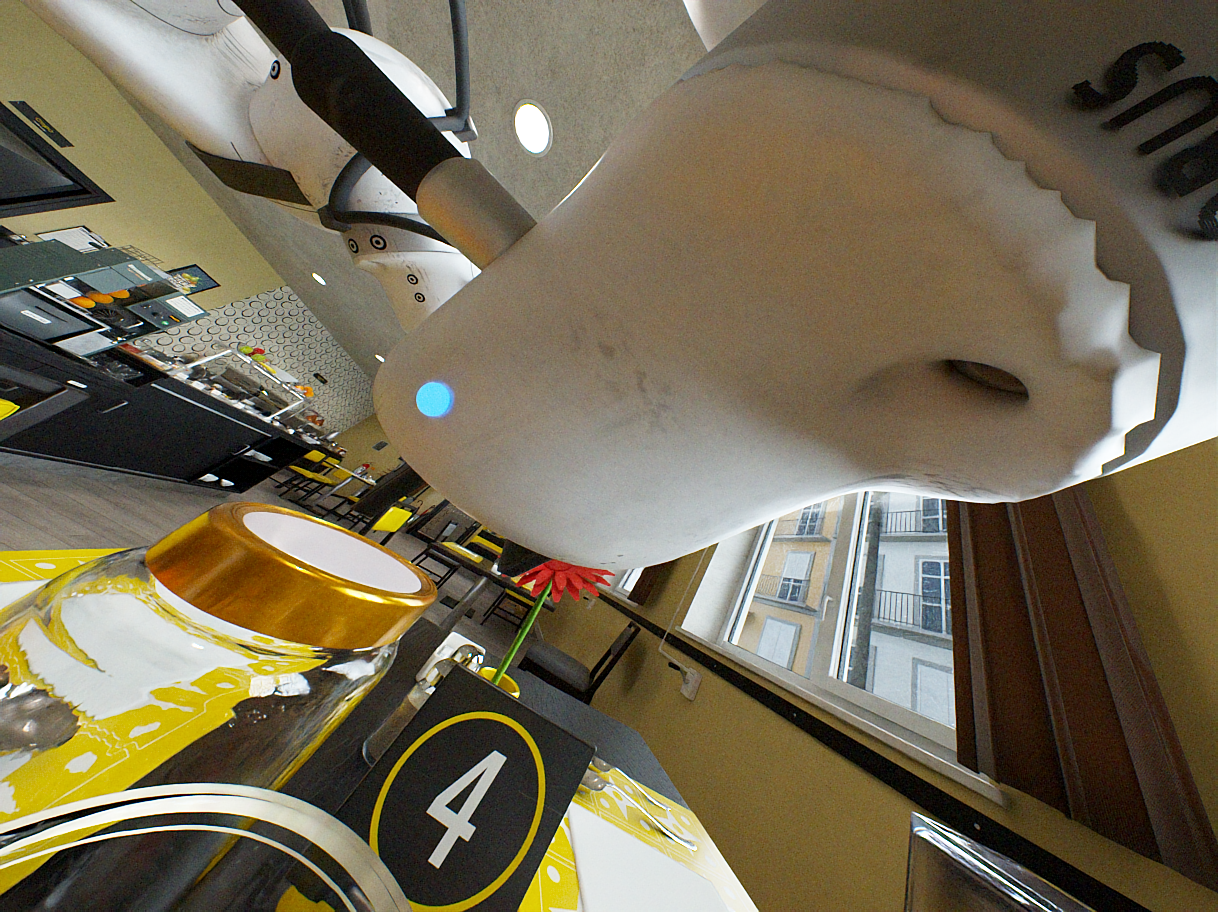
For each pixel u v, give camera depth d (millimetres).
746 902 292
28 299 1463
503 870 87
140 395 1908
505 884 86
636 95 1206
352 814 90
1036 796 532
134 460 2149
